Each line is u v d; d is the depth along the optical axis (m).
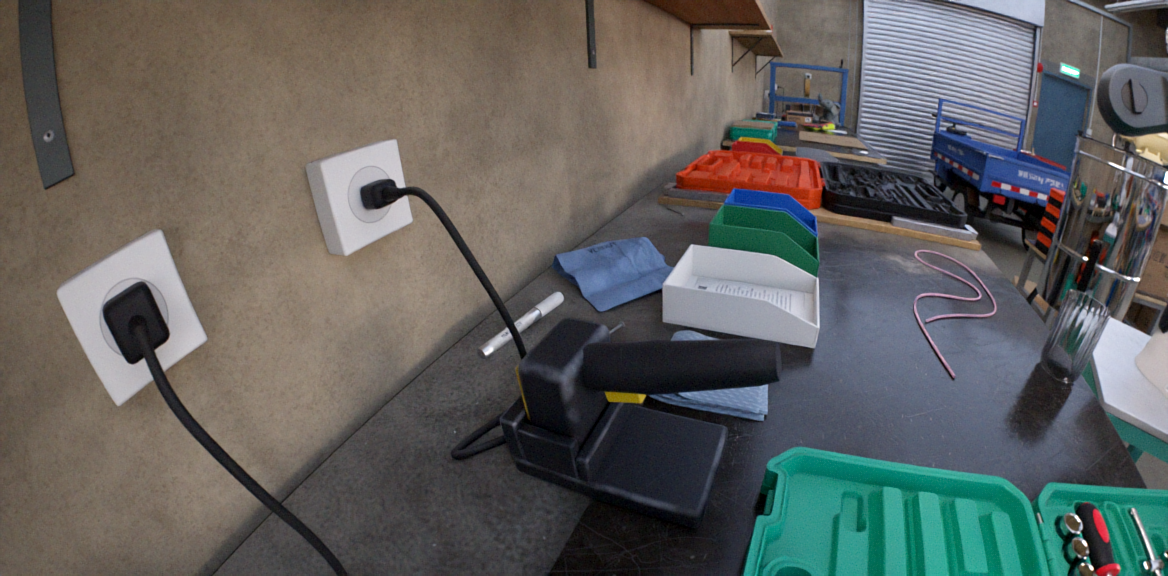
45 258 0.081
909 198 0.816
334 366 0.333
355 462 0.307
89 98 0.087
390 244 0.379
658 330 0.481
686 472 0.285
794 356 0.428
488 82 0.457
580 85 0.661
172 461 0.178
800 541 0.234
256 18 0.183
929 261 0.644
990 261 0.651
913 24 4.083
